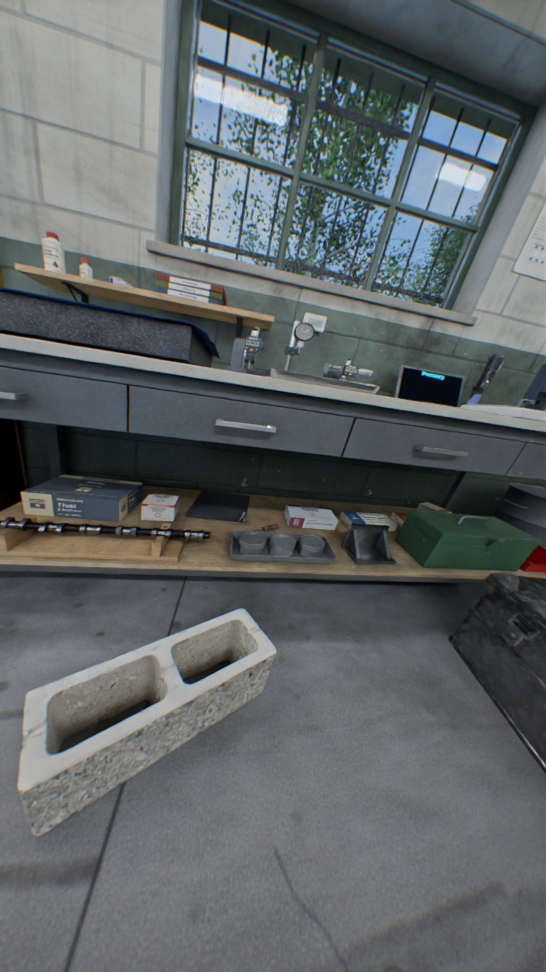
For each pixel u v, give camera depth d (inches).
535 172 40.18
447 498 62.18
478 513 68.96
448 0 32.22
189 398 22.69
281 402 23.73
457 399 49.67
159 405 22.64
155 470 53.42
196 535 32.16
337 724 23.70
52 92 31.46
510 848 18.09
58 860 15.18
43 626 28.59
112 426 22.93
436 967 13.77
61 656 25.90
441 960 13.97
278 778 19.78
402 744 22.95
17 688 22.85
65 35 29.86
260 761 20.55
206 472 54.93
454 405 49.64
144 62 31.34
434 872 16.67
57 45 30.08
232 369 22.05
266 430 23.47
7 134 32.43
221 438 24.54
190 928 13.83
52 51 30.21
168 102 34.42
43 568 28.59
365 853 17.00
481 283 46.52
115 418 22.68
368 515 50.24
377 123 42.29
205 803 18.06
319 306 44.34
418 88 41.20
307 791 19.33
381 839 17.65
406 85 41.05
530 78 38.13
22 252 37.15
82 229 36.88
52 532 32.35
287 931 14.13
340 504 57.95
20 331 19.57
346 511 50.60
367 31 35.86
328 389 22.59
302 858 16.46
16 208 35.23
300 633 32.48
